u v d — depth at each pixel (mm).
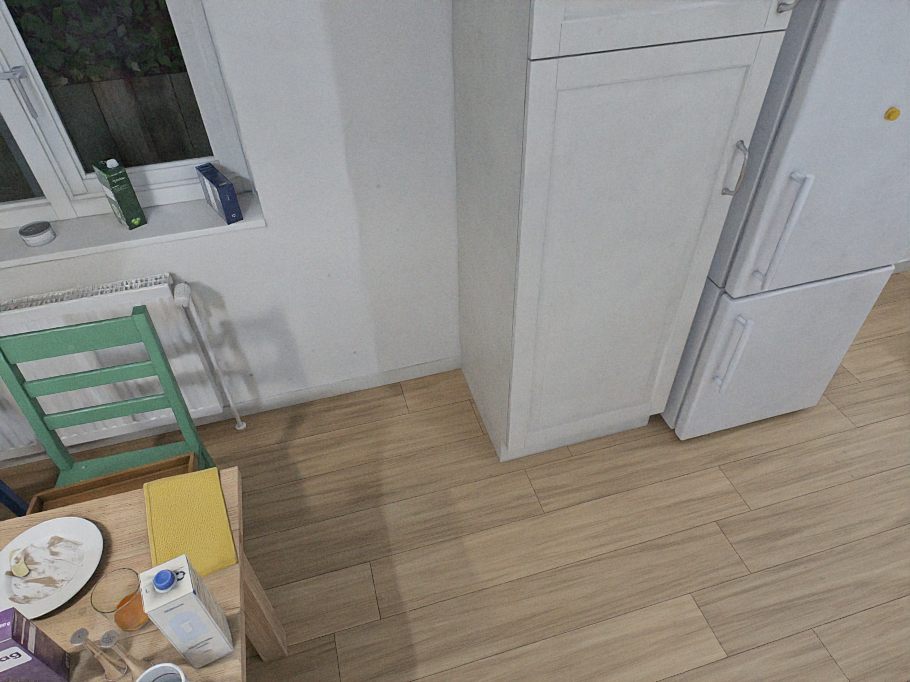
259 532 2013
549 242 1518
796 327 1932
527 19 1168
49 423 1571
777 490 2085
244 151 1914
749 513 2021
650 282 1707
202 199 1979
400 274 2173
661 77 1306
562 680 1654
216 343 2146
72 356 1912
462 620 1782
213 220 1873
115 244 1790
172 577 870
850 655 1684
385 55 1674
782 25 1298
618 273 1649
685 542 1949
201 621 919
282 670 1691
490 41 1393
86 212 1902
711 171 1513
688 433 2177
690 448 2227
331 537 1993
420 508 2066
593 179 1424
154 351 1521
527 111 1266
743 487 2097
